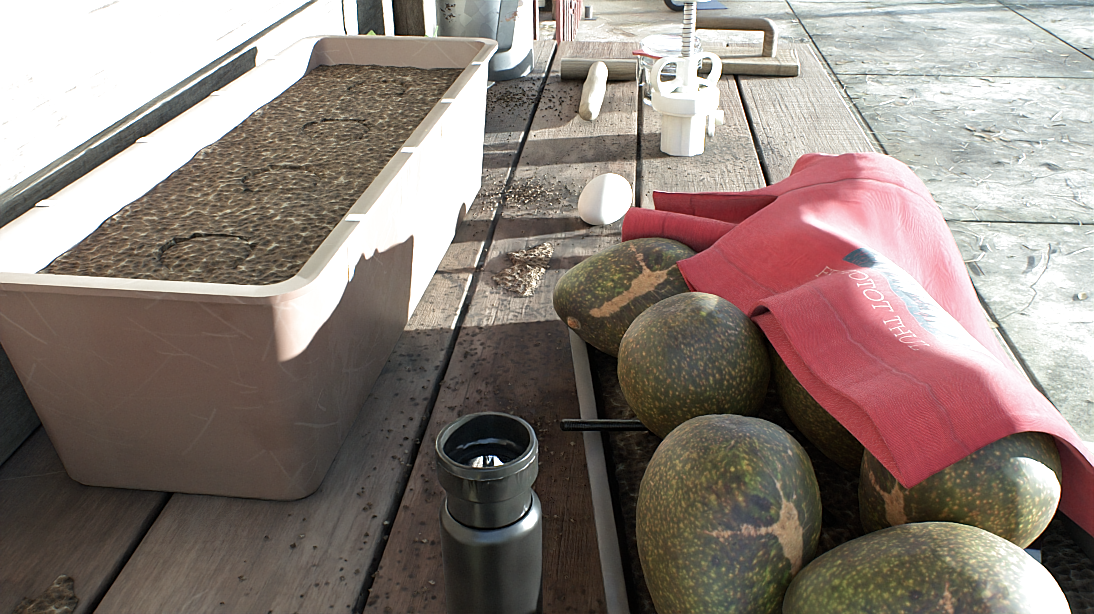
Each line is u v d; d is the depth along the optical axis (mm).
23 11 554
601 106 1172
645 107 1166
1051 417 351
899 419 361
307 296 464
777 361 455
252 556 486
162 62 718
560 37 4196
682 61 974
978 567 315
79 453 517
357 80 848
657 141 1051
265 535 500
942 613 308
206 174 640
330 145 692
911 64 4709
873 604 315
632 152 1023
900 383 377
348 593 463
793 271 492
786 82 1264
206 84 792
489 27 1239
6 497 528
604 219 834
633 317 528
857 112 4038
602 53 1407
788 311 435
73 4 603
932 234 544
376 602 458
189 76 785
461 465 300
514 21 1203
